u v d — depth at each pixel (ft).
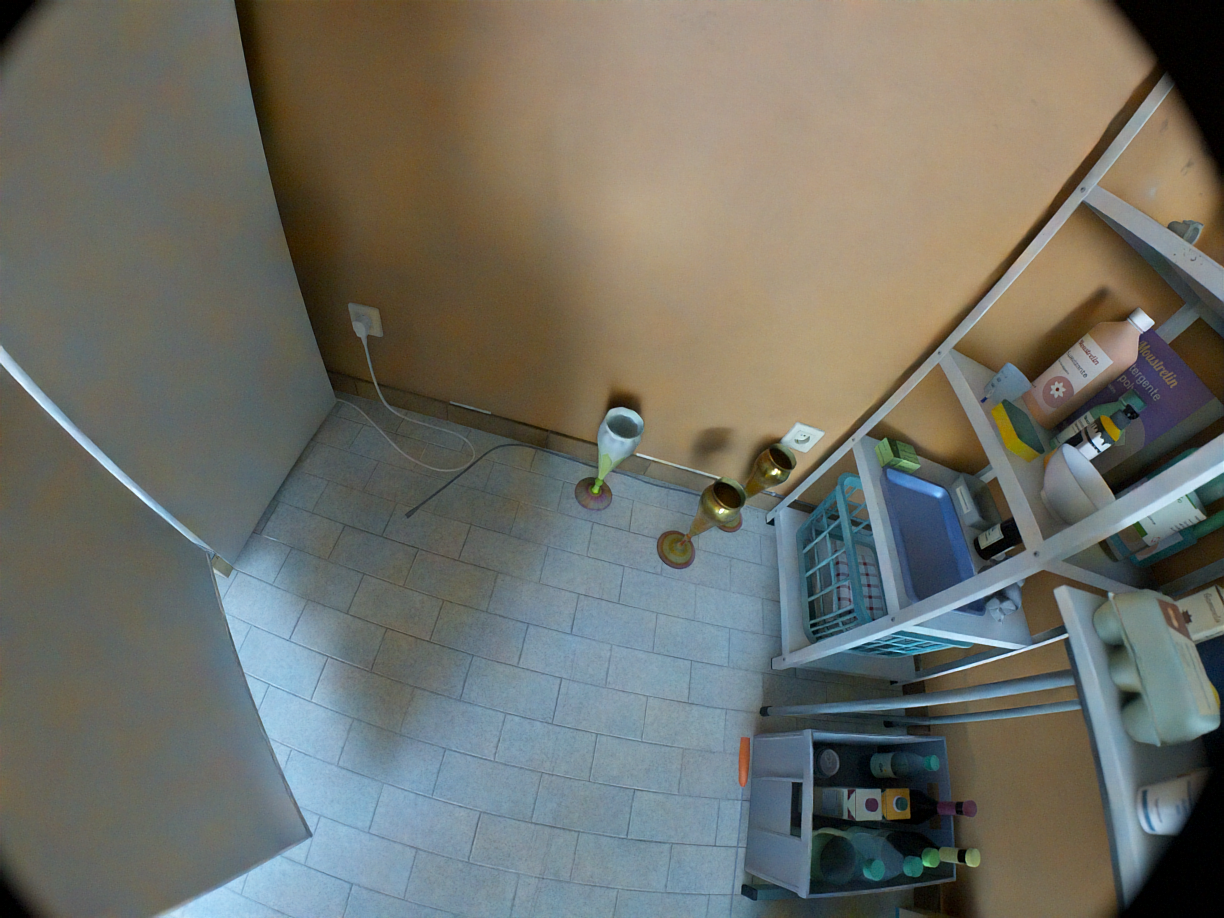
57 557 0.993
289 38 1.548
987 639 2.042
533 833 2.209
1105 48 0.836
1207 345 1.274
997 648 2.335
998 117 1.252
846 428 3.025
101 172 1.071
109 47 0.861
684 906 2.042
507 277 2.637
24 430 0.999
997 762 2.054
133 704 1.061
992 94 1.194
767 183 1.860
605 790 2.434
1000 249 1.699
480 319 2.951
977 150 1.397
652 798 2.442
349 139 2.007
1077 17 0.813
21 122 0.710
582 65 1.599
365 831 2.018
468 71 1.678
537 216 2.271
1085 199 1.211
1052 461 1.410
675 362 2.922
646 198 2.073
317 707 2.372
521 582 3.185
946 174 1.537
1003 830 1.782
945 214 1.683
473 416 3.782
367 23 1.503
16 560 0.800
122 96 1.008
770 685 3.031
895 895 2.114
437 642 2.804
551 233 2.342
